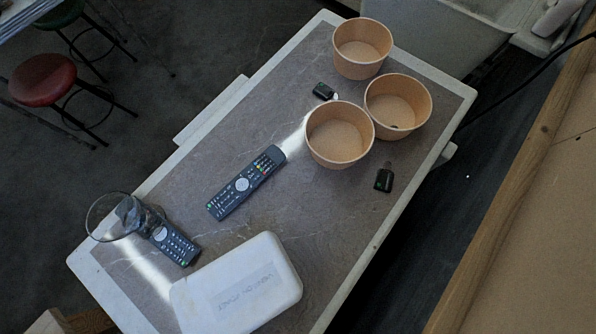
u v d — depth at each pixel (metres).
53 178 1.459
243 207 0.521
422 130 0.573
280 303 0.378
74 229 1.351
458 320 0.353
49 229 1.354
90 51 1.797
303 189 0.532
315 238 0.496
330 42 0.672
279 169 0.549
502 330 0.291
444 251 0.470
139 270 0.483
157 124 1.568
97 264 0.490
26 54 1.805
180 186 0.541
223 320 0.372
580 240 0.278
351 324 0.643
